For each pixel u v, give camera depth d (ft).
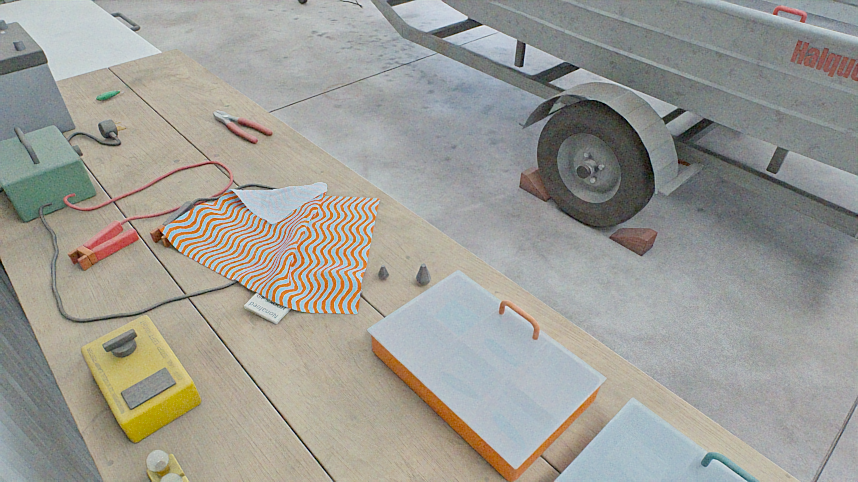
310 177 3.534
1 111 3.592
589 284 6.995
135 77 4.651
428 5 15.265
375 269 2.894
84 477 3.440
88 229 3.105
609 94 6.744
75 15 6.221
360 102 10.713
